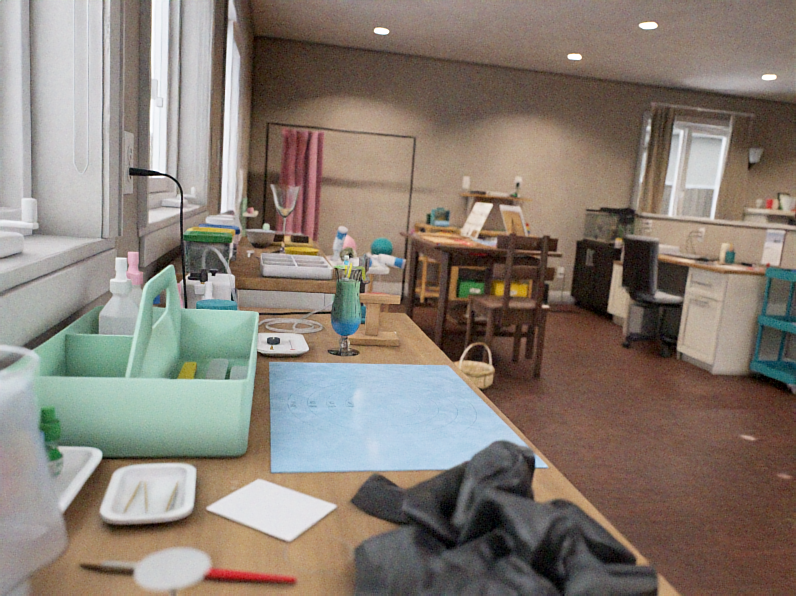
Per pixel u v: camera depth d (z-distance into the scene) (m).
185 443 0.645
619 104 6.822
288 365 1.007
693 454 2.931
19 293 0.687
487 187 6.696
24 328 0.706
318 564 0.488
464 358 4.256
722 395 3.944
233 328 0.988
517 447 0.540
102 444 0.629
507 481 0.472
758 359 4.508
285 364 1.011
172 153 2.444
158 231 1.500
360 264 1.340
